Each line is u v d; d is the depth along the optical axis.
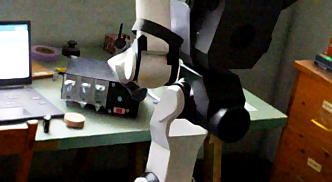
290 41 4.154
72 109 2.857
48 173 3.688
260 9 2.327
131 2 3.575
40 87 2.986
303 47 4.082
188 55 2.408
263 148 4.355
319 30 3.989
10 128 2.443
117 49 2.503
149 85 2.264
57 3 3.381
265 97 4.246
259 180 3.974
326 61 3.450
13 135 2.456
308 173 3.507
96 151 3.787
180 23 2.407
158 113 2.569
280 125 3.169
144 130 2.812
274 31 4.101
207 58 2.342
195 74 2.442
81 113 2.840
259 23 2.356
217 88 2.421
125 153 3.885
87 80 2.842
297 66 3.501
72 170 3.536
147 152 3.957
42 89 2.972
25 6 3.307
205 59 2.356
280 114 3.178
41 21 3.373
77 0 3.426
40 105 2.800
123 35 3.311
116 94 2.854
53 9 3.381
